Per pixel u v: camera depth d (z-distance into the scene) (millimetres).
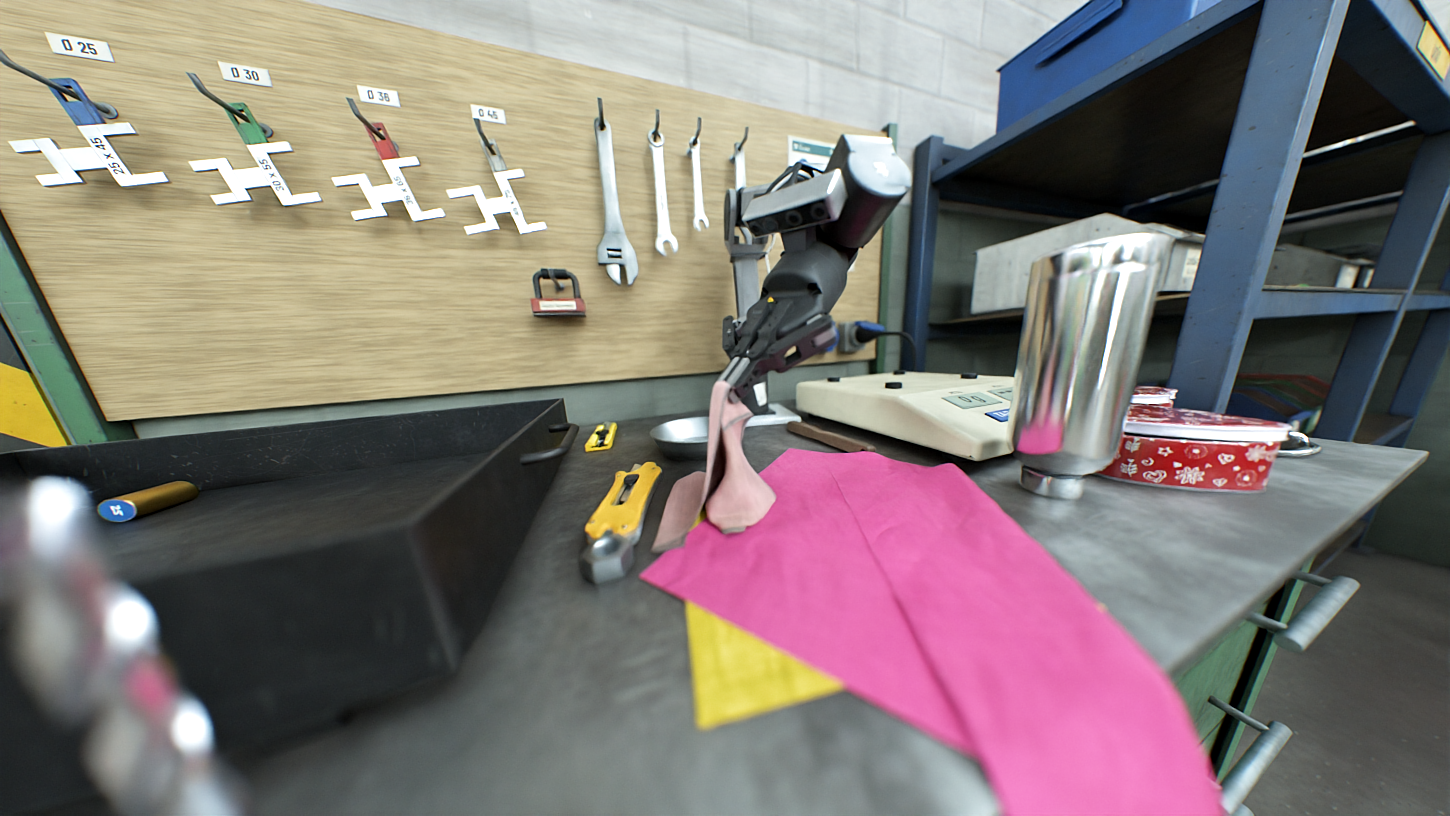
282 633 108
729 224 559
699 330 712
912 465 349
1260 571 175
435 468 393
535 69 531
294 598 107
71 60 382
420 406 583
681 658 145
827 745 111
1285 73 389
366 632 117
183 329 451
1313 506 232
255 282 467
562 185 574
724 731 116
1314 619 249
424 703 133
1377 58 493
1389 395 1259
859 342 816
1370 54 485
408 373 548
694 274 685
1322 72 380
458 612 137
